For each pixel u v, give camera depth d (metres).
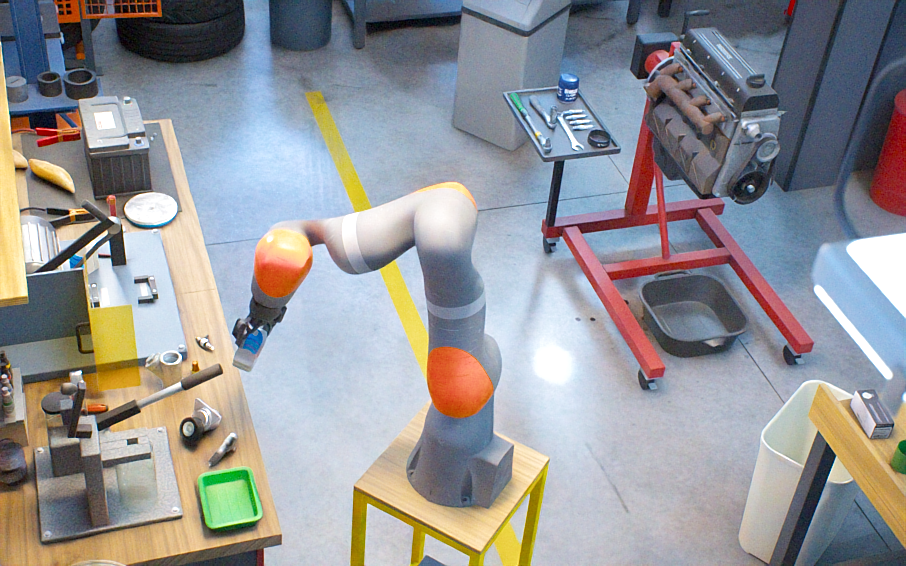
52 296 3.266
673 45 4.754
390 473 3.245
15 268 2.500
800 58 5.507
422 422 3.391
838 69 5.395
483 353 2.926
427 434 3.131
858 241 0.922
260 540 2.943
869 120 0.913
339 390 4.599
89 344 3.349
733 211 5.624
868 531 4.266
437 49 6.552
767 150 4.309
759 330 5.016
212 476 3.030
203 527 2.950
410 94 6.197
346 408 4.532
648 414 4.614
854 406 3.447
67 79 4.184
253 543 2.942
